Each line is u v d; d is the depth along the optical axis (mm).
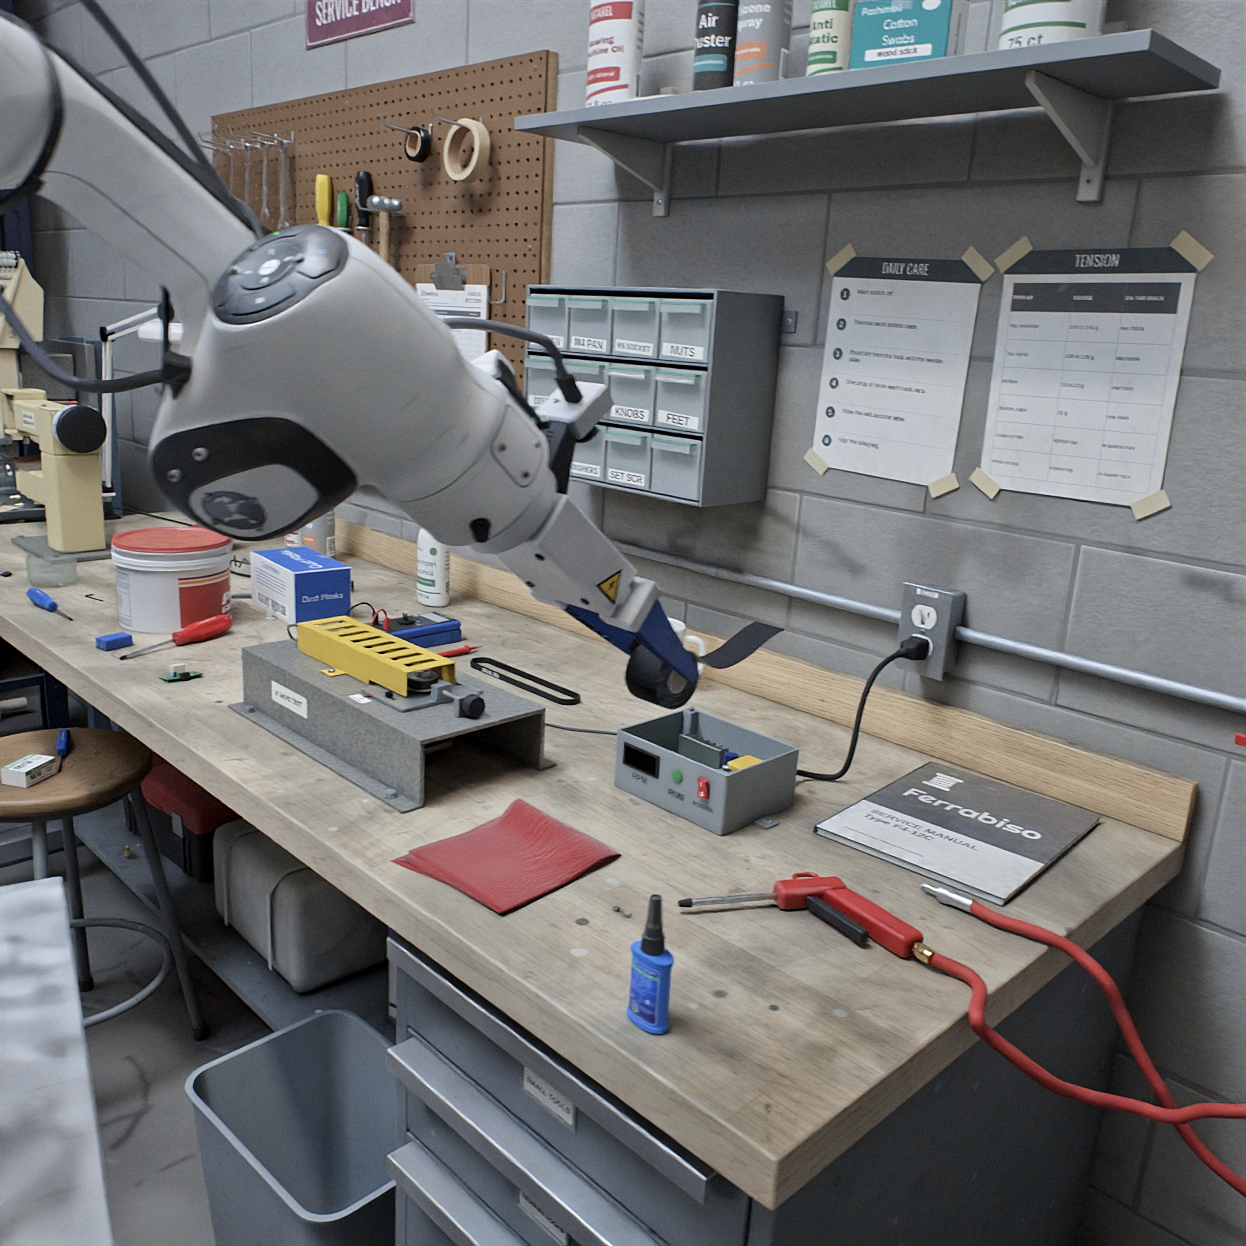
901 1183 964
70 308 3494
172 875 2480
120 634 1715
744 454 1556
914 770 1374
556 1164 984
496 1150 1003
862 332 1459
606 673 1717
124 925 2259
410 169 2074
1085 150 1184
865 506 1499
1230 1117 937
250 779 1263
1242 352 1144
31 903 892
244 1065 1613
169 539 1835
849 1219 904
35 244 3635
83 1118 663
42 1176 618
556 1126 988
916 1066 855
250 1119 1635
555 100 1806
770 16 1339
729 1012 883
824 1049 844
